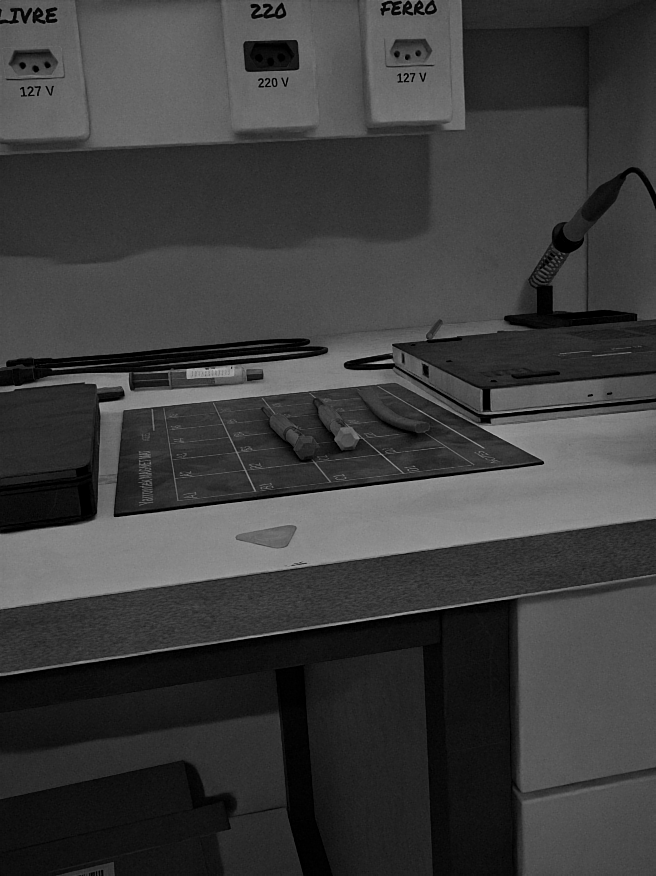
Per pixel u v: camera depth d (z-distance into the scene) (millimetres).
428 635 358
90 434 427
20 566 326
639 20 891
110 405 648
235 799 1109
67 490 367
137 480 428
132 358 885
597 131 993
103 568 318
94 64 727
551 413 502
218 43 743
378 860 703
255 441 493
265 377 729
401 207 993
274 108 731
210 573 306
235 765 1099
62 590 300
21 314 935
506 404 497
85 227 929
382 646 355
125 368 802
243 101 725
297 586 310
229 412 582
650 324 714
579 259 1049
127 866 789
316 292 994
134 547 338
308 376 719
